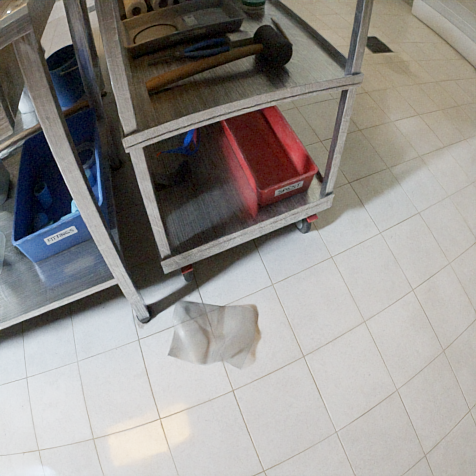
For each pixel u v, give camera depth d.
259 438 0.733
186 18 0.751
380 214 1.086
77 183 0.485
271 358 0.843
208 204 0.895
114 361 0.825
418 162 1.229
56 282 0.697
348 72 0.622
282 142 1.005
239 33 0.698
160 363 0.830
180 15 0.788
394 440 0.708
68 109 1.051
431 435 0.700
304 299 0.930
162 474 0.675
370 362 0.828
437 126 1.370
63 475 0.635
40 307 0.661
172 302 0.922
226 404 0.779
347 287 0.948
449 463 0.645
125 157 1.220
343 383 0.802
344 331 0.878
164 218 0.871
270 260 0.995
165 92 0.599
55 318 0.877
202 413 0.765
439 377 0.786
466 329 0.856
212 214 0.878
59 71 0.958
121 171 1.182
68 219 0.667
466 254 1.000
